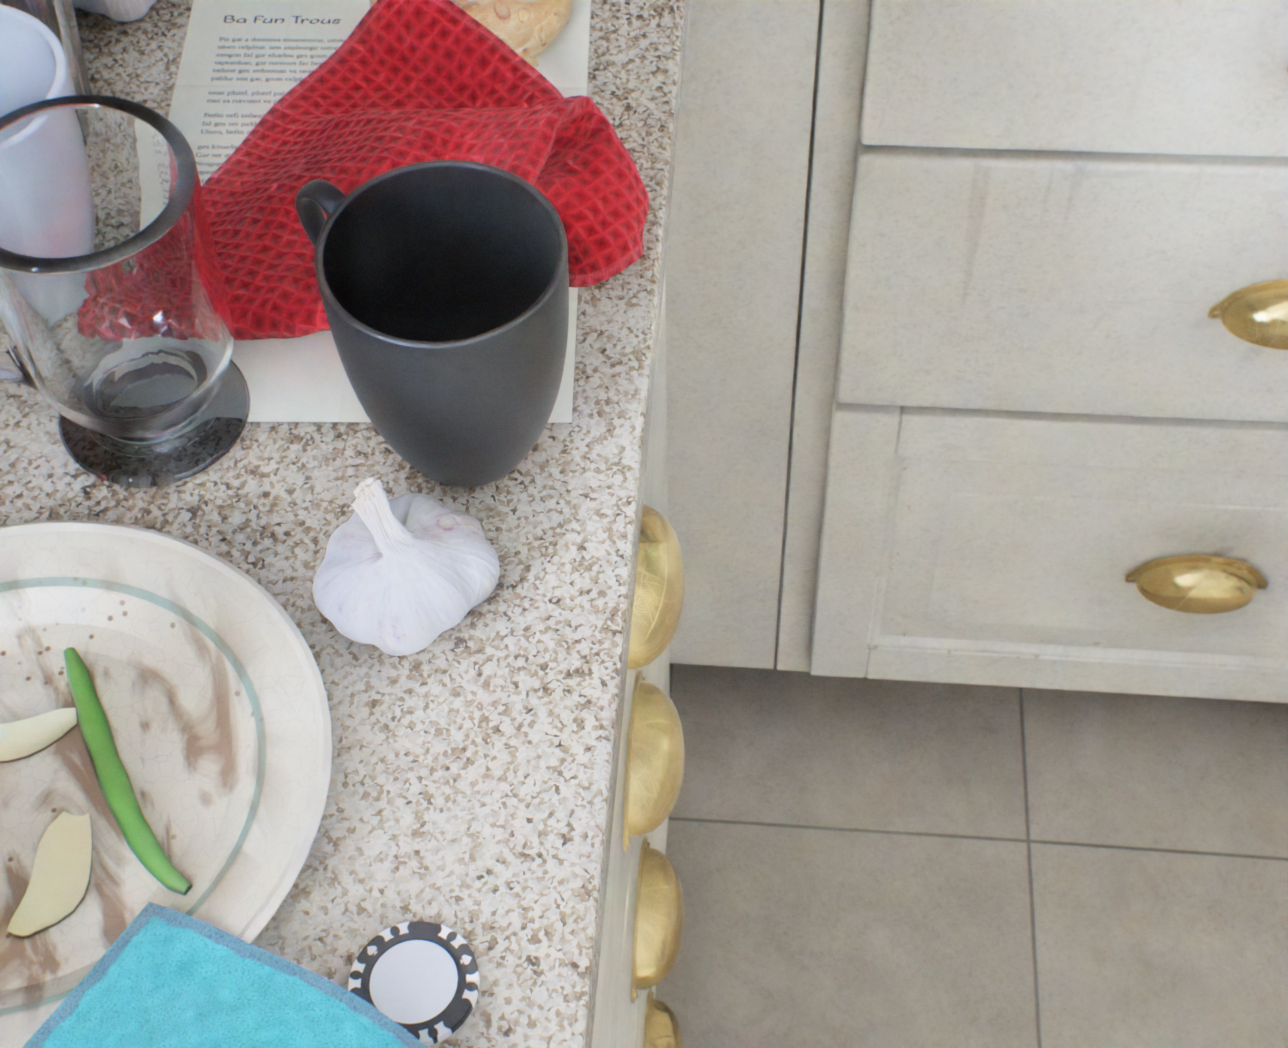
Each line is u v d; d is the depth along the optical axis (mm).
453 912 645
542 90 857
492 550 696
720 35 1132
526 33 869
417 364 656
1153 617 1522
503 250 722
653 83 881
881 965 1607
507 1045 618
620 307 802
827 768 1714
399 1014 621
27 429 768
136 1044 589
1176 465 1373
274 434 765
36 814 663
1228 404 1319
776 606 1583
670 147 859
